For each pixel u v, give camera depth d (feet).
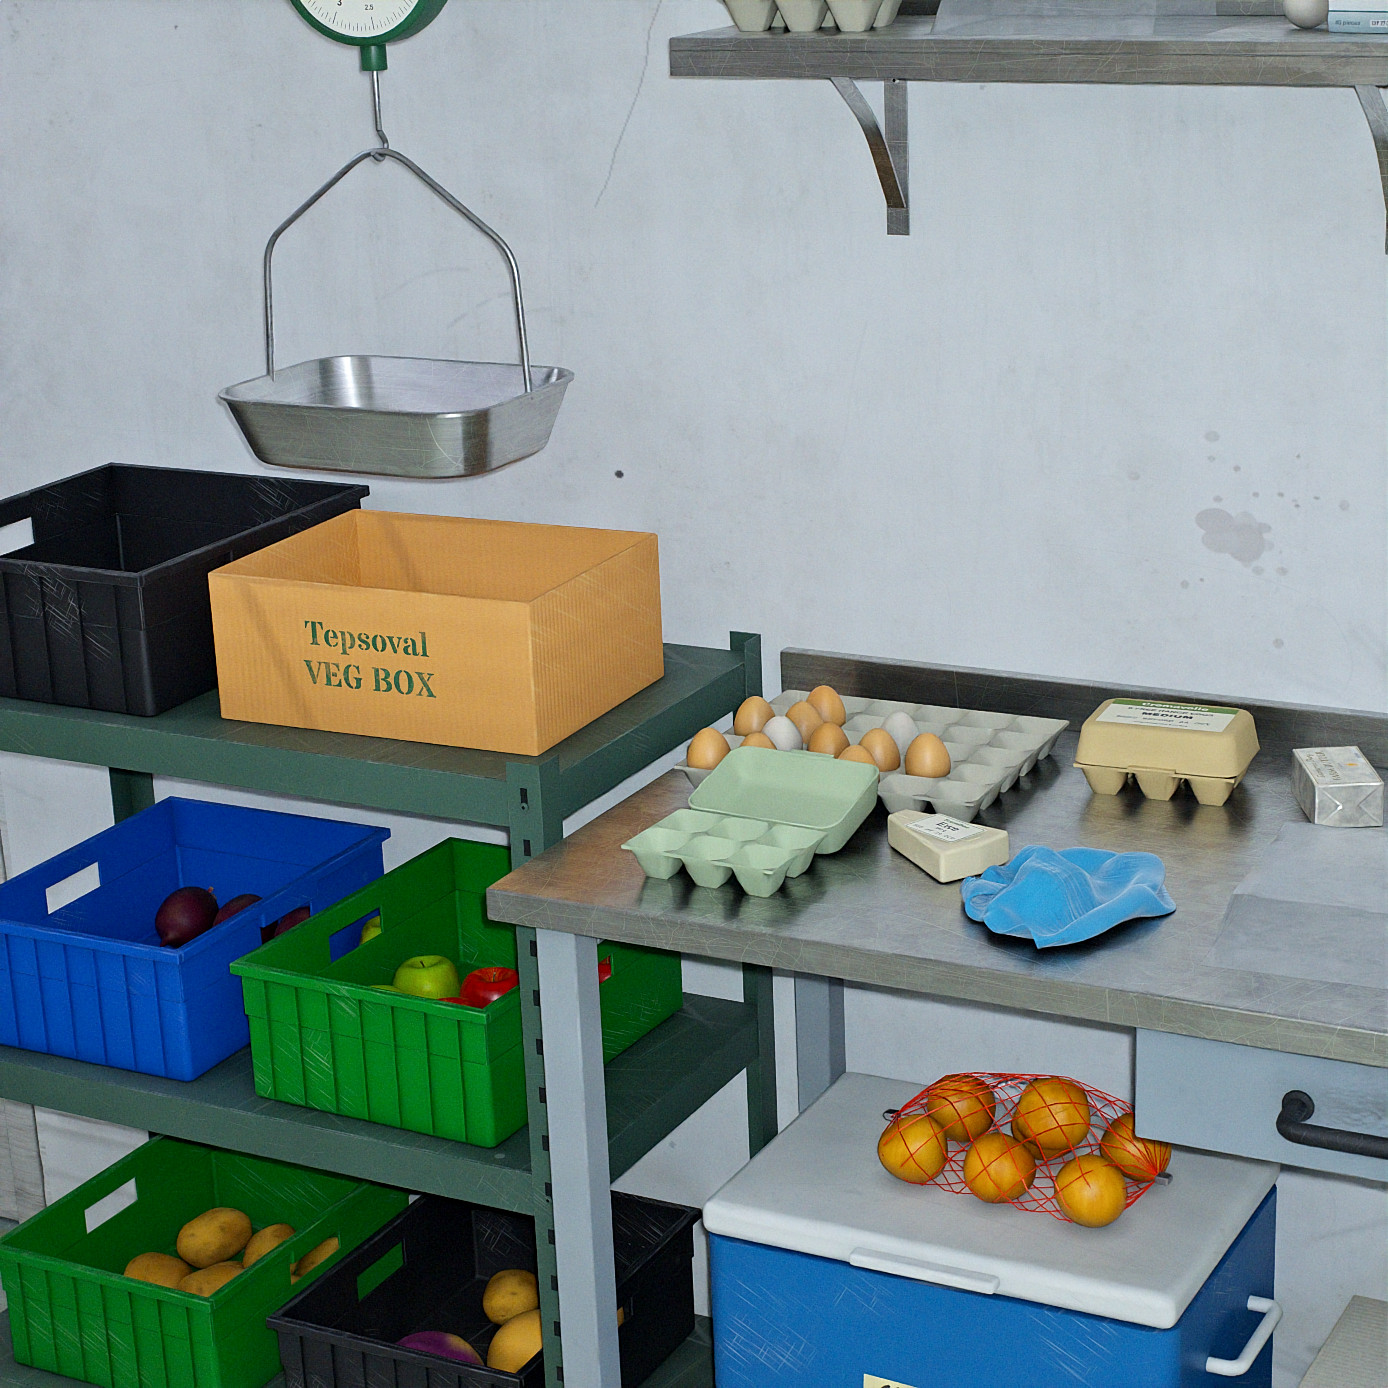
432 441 8.710
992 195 9.055
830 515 9.647
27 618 9.592
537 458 10.125
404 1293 10.697
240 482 10.600
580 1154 8.493
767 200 9.424
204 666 9.676
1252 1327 8.893
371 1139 9.413
